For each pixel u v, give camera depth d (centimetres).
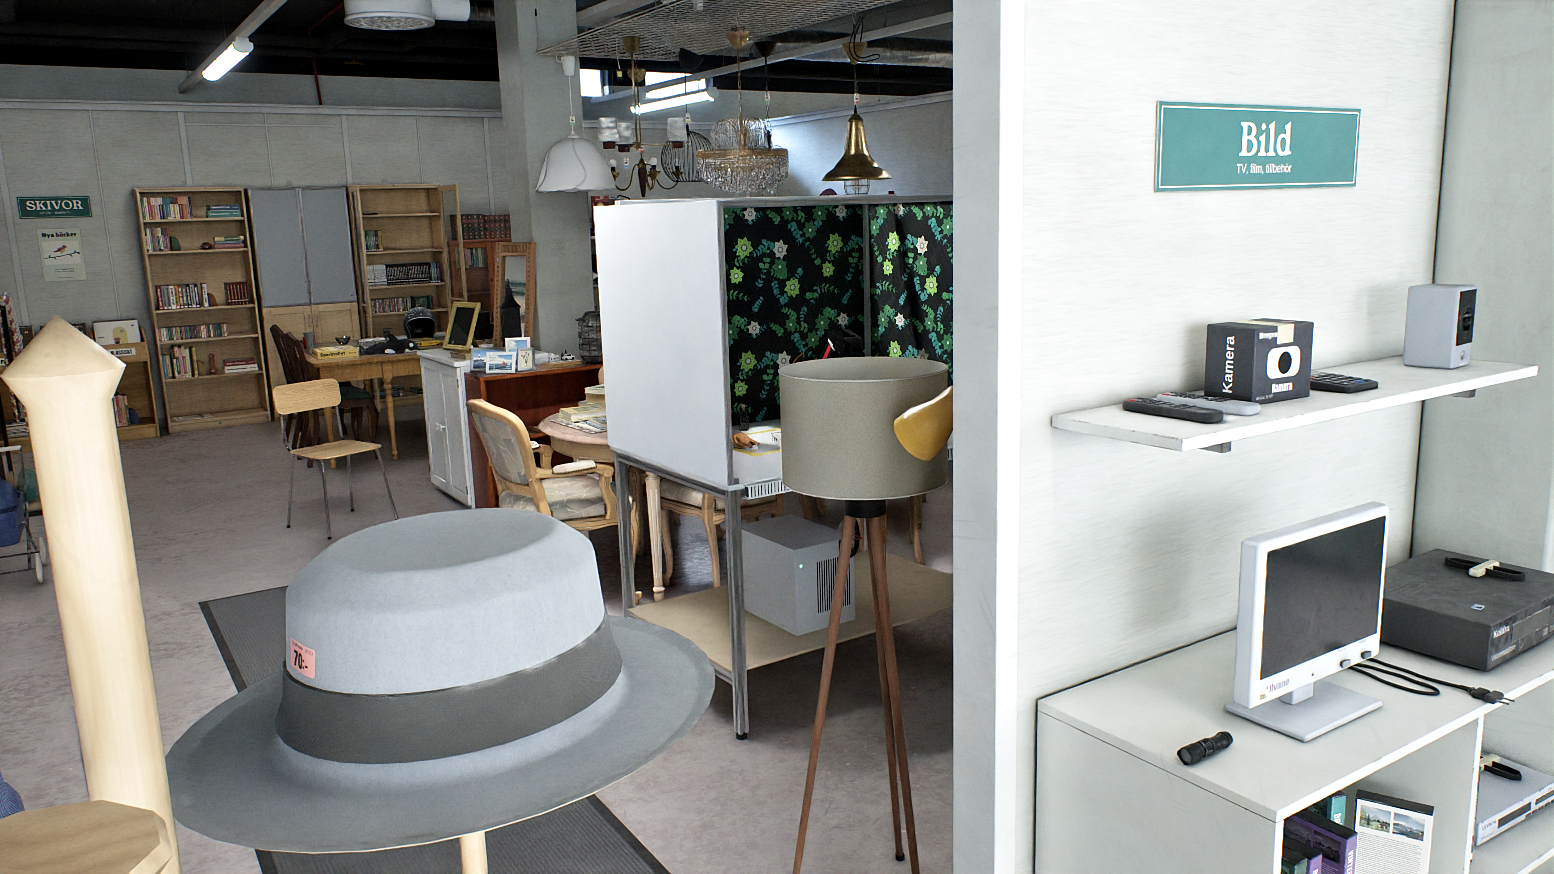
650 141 1188.8
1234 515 217.4
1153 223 192.4
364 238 1020.1
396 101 1096.3
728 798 331.7
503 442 468.7
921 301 448.3
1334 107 215.1
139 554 600.5
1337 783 163.1
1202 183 197.2
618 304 394.9
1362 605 186.4
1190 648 212.5
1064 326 184.3
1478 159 232.8
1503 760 232.4
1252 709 183.3
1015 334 177.9
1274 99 205.5
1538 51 221.1
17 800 62.1
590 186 626.3
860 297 474.3
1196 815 167.1
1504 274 231.5
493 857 304.0
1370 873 193.6
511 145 689.6
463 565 61.7
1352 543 181.9
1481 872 203.8
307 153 1009.2
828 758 354.0
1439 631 201.5
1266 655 173.1
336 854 307.8
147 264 925.3
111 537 50.8
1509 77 226.0
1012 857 195.9
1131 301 192.3
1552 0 218.0
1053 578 191.7
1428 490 250.3
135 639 52.1
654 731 65.5
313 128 1008.9
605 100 1149.3
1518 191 227.3
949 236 430.1
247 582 547.4
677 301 359.6
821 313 464.1
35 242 908.9
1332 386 198.5
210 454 860.0
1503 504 237.5
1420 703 186.7
